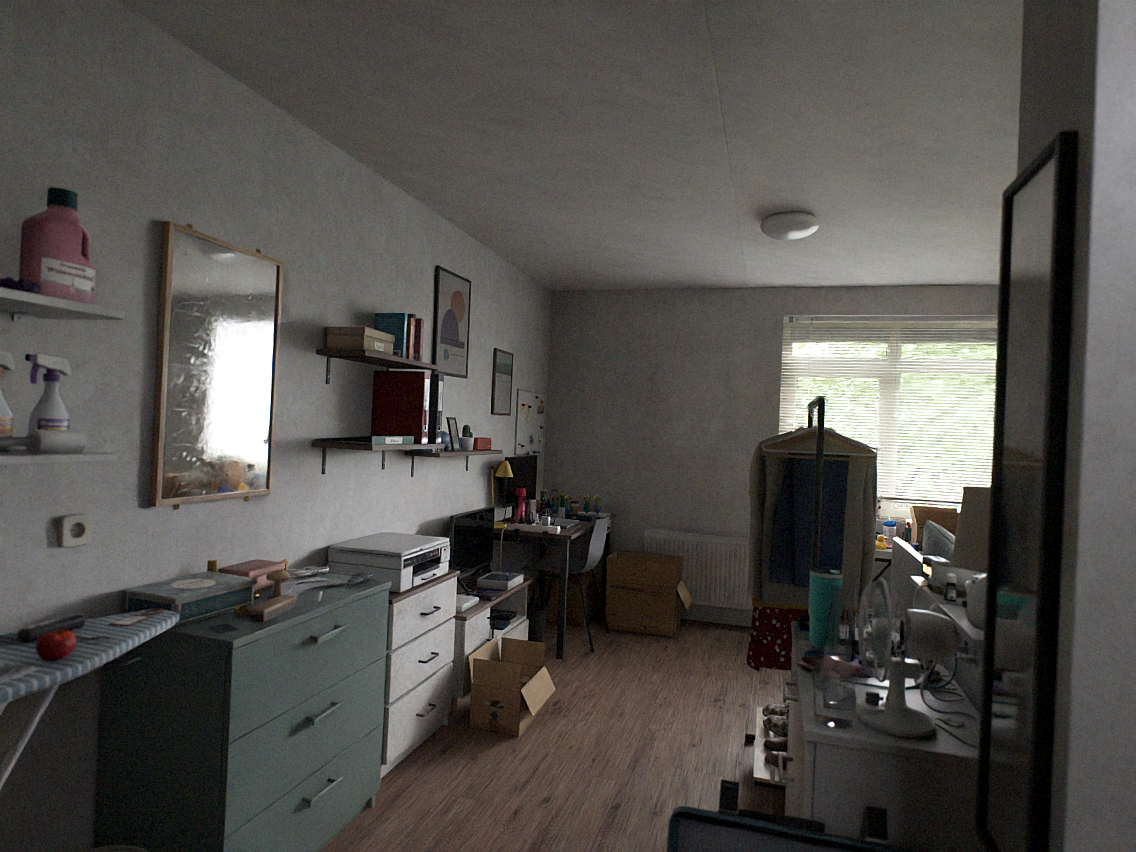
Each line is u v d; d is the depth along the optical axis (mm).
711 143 2537
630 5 1734
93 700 1825
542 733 3060
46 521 1686
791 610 2841
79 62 1715
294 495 2570
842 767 1456
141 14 1866
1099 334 996
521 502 4388
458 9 1783
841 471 2544
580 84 2145
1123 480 985
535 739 2998
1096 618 991
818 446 2386
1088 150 1017
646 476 5162
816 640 2031
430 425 3093
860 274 4426
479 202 3335
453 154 2752
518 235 3884
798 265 4269
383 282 3091
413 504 3437
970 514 1450
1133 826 973
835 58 1932
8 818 1626
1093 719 990
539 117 2388
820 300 4834
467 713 3235
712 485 5023
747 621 4928
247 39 1970
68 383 1725
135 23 1858
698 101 2220
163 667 1773
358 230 2890
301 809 2001
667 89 2152
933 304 4629
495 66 2060
